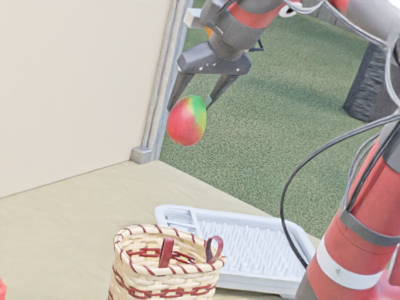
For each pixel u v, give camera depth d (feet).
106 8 9.344
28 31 8.695
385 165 5.606
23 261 8.339
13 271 8.178
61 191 9.537
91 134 9.839
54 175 9.642
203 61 6.603
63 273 8.308
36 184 9.493
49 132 9.367
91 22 9.258
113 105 9.934
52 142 9.449
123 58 9.789
